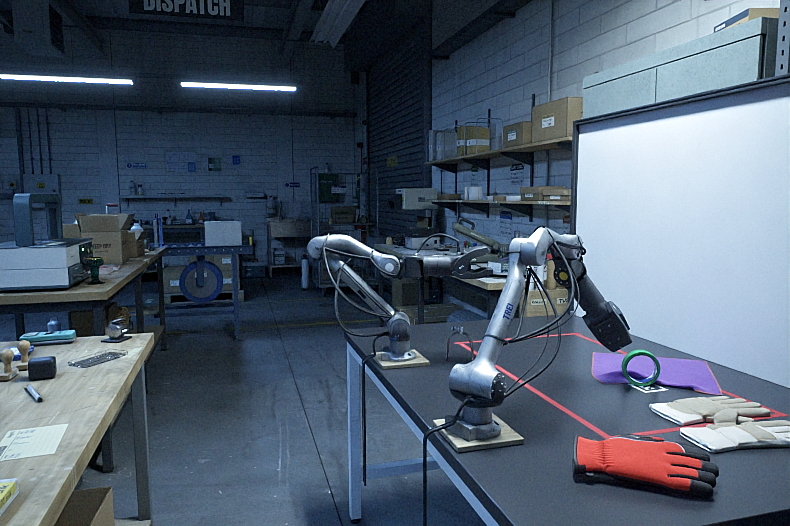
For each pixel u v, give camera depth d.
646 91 2.212
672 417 1.339
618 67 2.366
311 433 3.220
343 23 4.873
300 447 3.041
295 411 3.550
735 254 1.715
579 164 2.456
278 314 6.473
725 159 1.737
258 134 9.537
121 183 9.076
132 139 9.051
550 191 3.386
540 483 1.056
